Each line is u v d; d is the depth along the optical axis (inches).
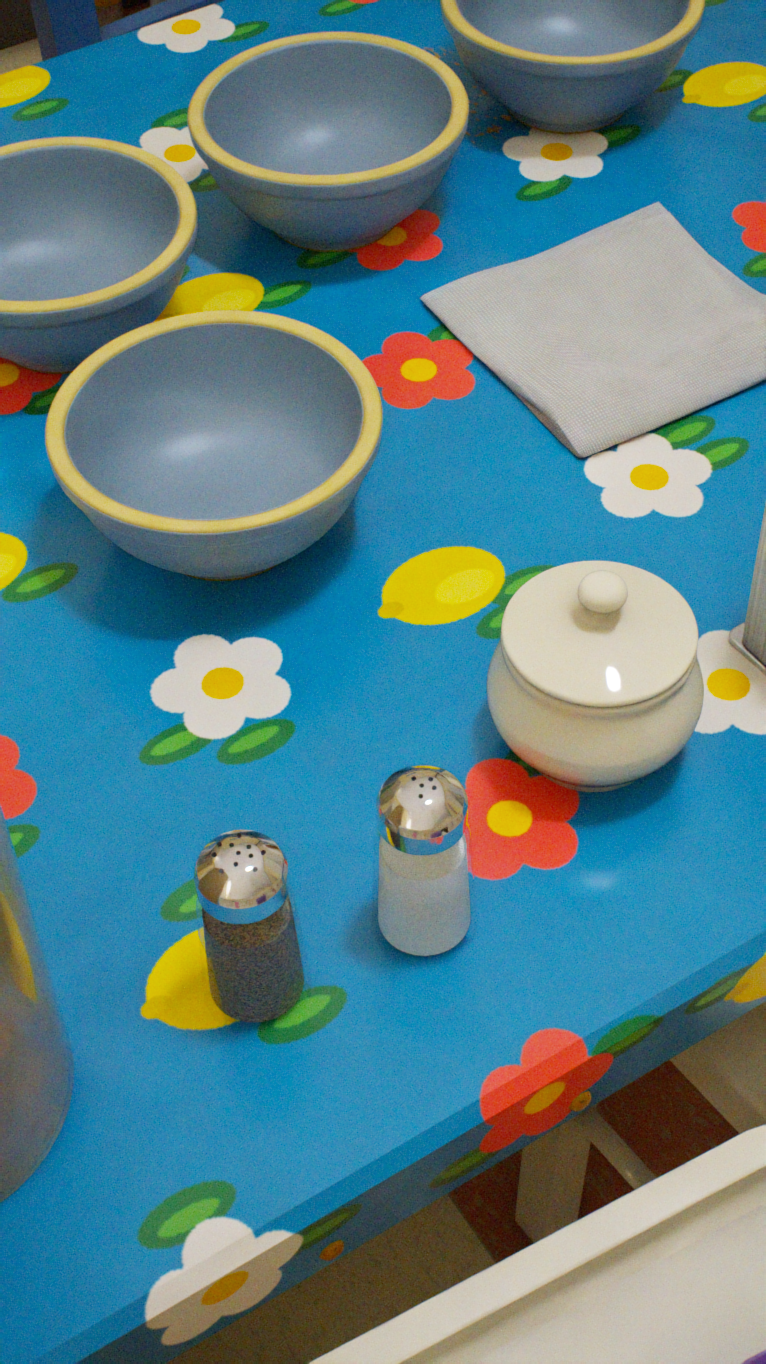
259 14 47.58
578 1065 27.63
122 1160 26.57
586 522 34.91
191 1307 25.74
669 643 28.97
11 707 32.29
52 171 39.26
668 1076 60.93
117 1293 25.27
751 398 37.11
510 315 38.65
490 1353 24.64
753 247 40.42
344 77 41.90
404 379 37.82
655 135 43.39
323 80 41.95
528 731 29.39
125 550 32.82
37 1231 25.90
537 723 29.21
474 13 43.92
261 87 41.54
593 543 34.54
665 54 41.04
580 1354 24.60
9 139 44.08
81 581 34.27
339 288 39.88
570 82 41.01
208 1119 26.96
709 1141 59.36
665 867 29.65
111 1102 27.19
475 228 41.18
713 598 33.52
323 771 31.15
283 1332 55.66
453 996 28.20
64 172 39.29
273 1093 27.20
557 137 43.46
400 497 35.51
